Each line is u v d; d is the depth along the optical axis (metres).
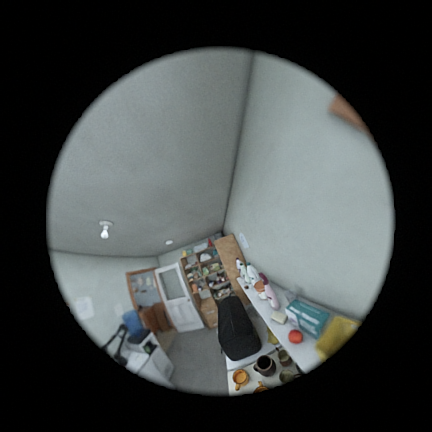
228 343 0.270
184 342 0.840
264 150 0.263
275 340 0.250
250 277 0.627
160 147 0.254
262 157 0.292
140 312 1.140
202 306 1.495
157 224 0.775
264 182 0.352
